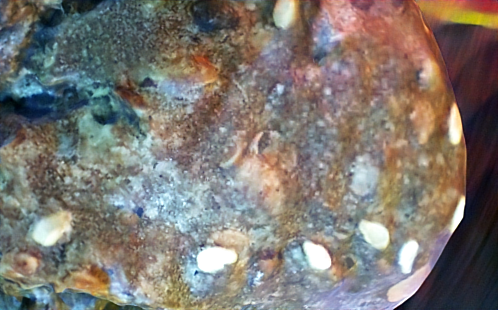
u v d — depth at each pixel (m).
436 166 0.132
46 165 0.125
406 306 0.266
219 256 0.126
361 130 0.129
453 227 0.134
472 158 0.270
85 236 0.124
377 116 0.129
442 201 0.133
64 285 0.124
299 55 0.128
